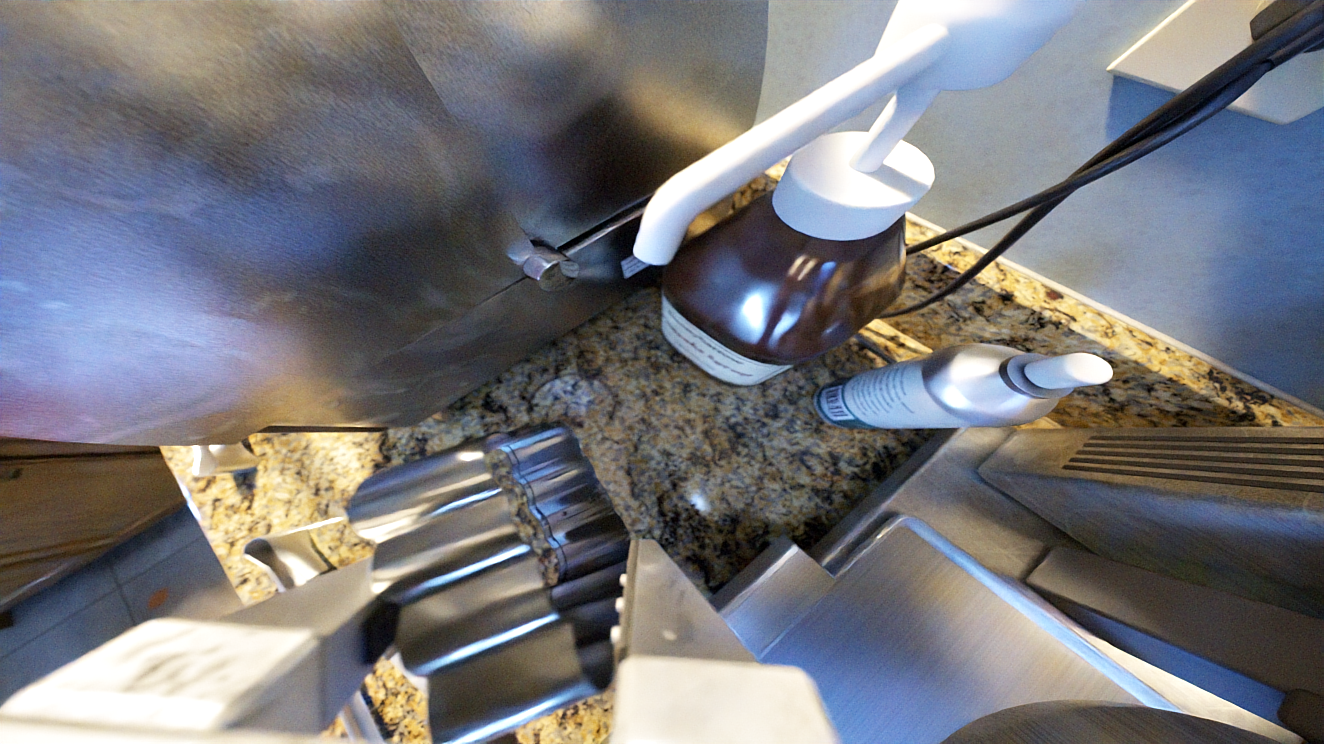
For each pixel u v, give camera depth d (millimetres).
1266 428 145
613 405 305
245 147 80
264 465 297
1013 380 143
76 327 88
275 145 82
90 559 956
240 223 91
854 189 115
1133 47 135
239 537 275
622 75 129
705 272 174
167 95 67
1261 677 129
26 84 58
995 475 224
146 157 72
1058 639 201
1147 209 170
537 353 329
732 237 155
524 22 98
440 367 210
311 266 111
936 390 165
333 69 78
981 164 200
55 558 881
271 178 87
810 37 207
